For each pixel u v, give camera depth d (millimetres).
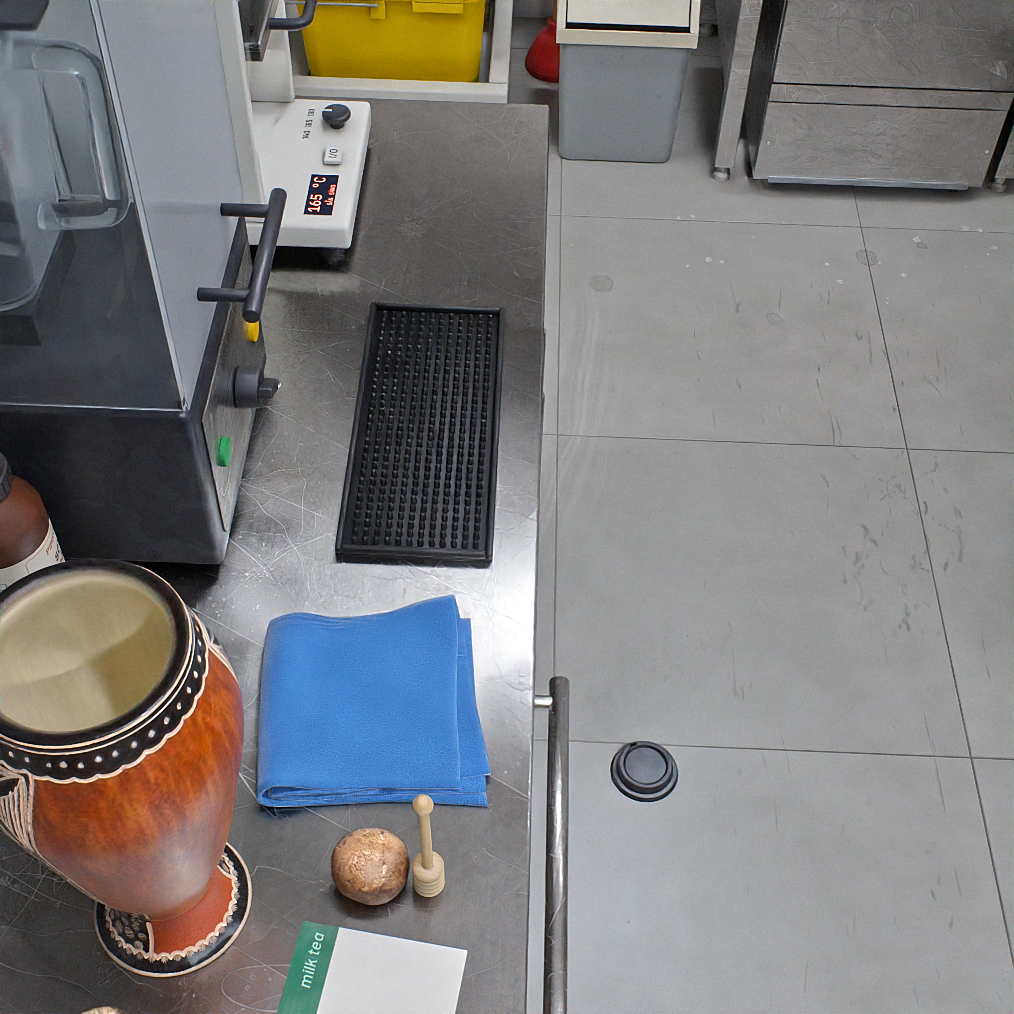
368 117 1364
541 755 1964
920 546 2226
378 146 1392
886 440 2376
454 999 834
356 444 1118
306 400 1159
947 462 2346
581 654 2077
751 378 2468
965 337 2550
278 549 1056
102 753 629
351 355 1195
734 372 2477
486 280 1263
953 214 2786
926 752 1980
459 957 851
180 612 669
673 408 2416
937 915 1821
